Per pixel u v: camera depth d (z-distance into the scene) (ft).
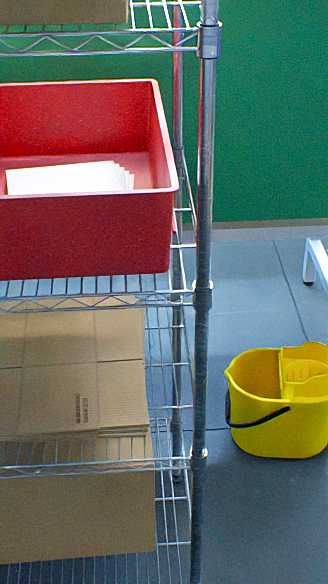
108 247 4.427
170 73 6.382
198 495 5.367
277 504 7.757
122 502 5.975
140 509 6.038
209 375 9.368
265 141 6.767
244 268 11.302
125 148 5.886
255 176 6.945
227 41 6.269
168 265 4.549
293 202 7.115
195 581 5.890
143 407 5.441
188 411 8.859
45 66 6.282
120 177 5.474
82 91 5.641
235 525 7.550
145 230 4.379
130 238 4.403
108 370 5.768
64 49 6.217
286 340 9.915
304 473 8.088
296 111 6.635
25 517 5.963
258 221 7.222
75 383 5.652
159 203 4.284
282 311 10.429
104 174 5.481
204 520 7.602
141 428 5.311
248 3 6.117
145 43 6.234
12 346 6.009
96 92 5.652
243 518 7.618
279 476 8.057
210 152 3.978
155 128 5.335
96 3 3.641
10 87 5.586
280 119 6.665
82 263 4.477
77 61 6.277
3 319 6.297
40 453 5.874
